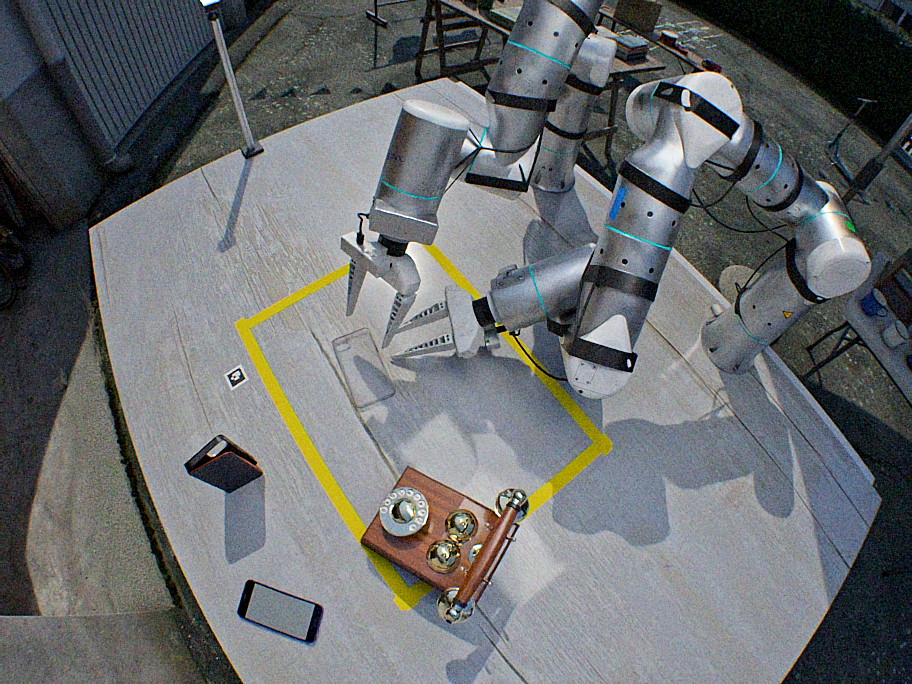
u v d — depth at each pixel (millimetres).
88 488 1378
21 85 1335
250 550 633
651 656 592
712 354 883
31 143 1533
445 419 780
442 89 1336
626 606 636
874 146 3871
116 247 915
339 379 799
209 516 650
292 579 619
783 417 834
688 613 629
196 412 737
